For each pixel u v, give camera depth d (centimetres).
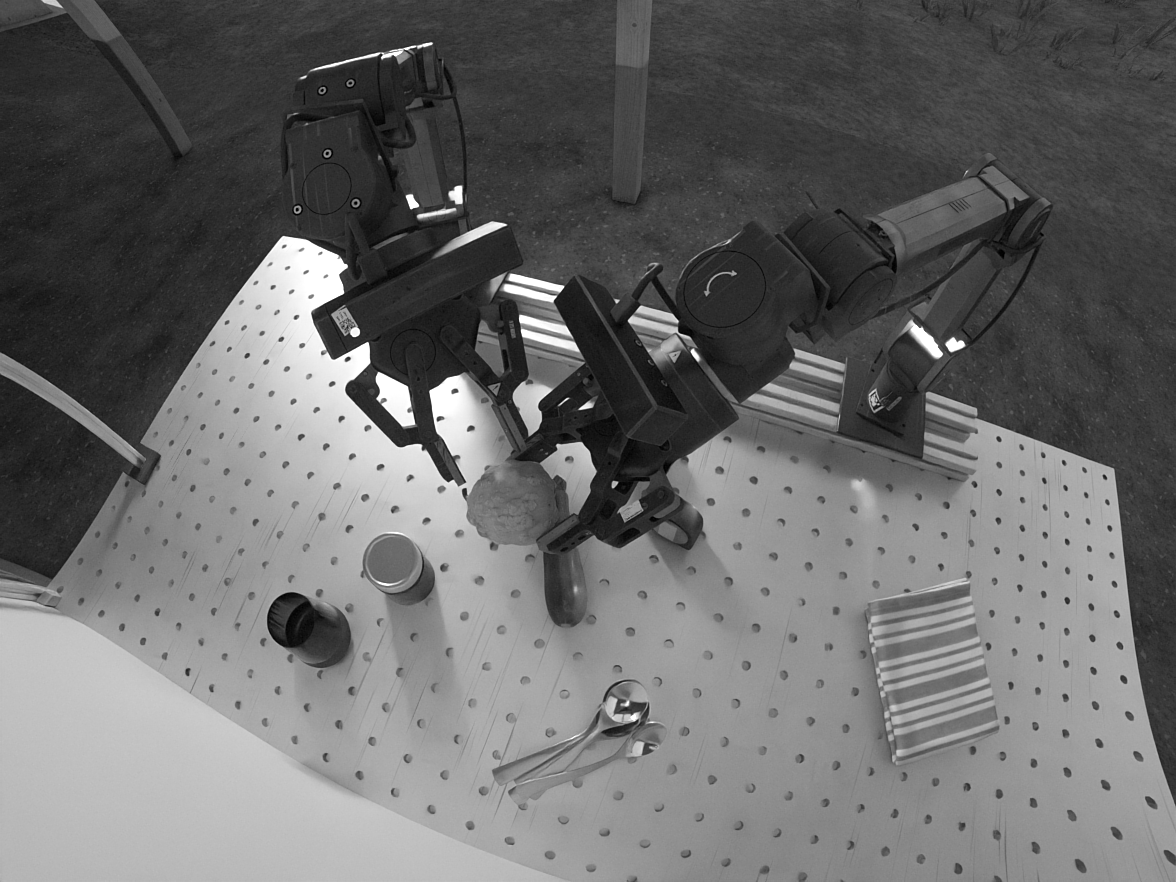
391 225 37.3
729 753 65.9
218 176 247.2
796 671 70.9
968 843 58.0
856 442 85.4
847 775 63.7
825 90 282.4
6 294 209.8
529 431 87.5
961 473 82.8
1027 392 187.0
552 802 62.8
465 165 78.2
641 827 61.3
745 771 64.7
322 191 30.5
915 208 41.7
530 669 71.1
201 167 252.9
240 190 239.4
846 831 59.9
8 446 170.6
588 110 261.3
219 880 27.6
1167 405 185.8
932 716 65.7
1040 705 66.1
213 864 28.8
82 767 33.5
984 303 207.5
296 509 80.7
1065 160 276.0
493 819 61.4
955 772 62.6
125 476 82.1
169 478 82.3
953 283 62.0
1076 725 64.5
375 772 63.4
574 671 71.1
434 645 72.2
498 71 283.4
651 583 76.8
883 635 70.8
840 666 71.0
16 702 39.3
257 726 64.8
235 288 207.0
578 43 300.7
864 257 36.7
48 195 247.0
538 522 43.1
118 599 71.7
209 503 80.5
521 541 43.5
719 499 82.6
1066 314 207.8
